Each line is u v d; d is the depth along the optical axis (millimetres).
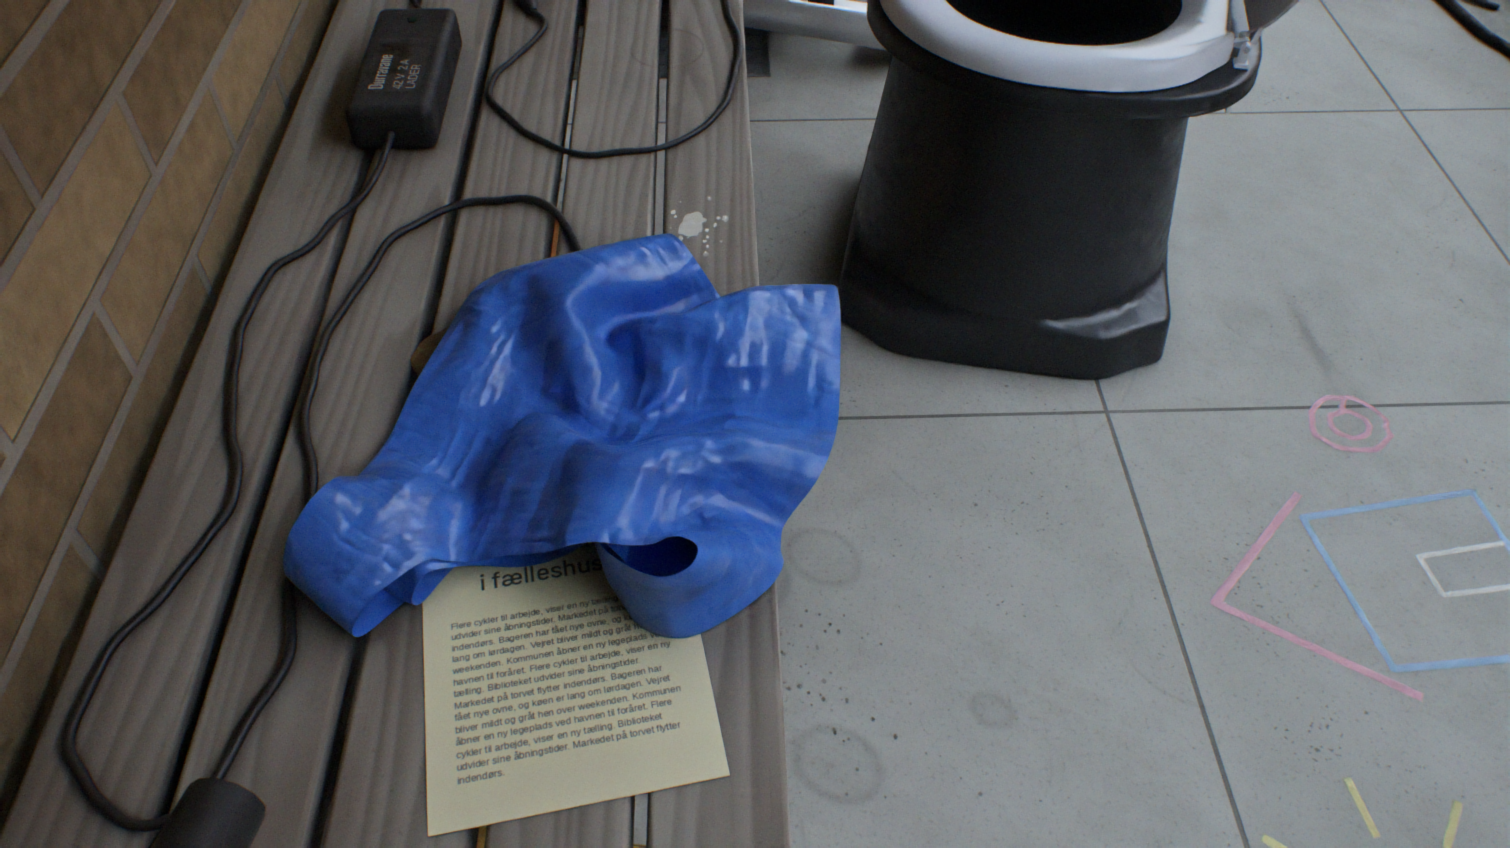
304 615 636
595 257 761
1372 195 1618
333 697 604
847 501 1254
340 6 1077
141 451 737
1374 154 1683
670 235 793
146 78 754
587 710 598
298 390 772
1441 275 1505
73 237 665
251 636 627
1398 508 1250
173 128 790
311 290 814
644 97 977
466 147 949
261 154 942
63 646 645
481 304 756
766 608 640
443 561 643
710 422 707
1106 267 1312
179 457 712
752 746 586
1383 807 1027
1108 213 1267
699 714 596
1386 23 1931
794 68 1832
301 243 848
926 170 1291
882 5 1235
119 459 710
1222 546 1216
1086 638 1141
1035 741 1068
